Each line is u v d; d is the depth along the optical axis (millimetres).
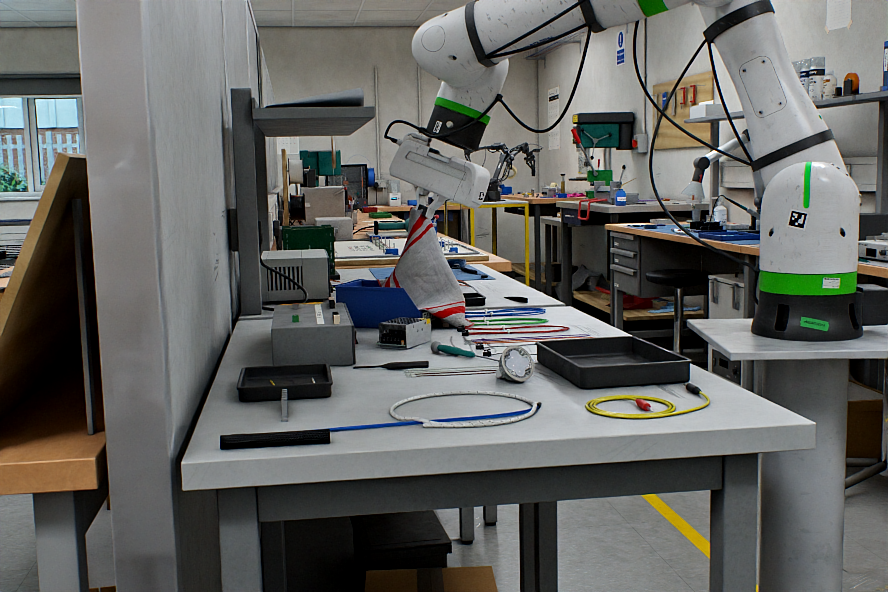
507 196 8646
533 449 1017
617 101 7748
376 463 994
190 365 1210
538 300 2101
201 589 1228
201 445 1025
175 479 999
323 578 2321
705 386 1245
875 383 4220
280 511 1022
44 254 991
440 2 8602
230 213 1981
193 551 1161
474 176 1707
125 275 936
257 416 1144
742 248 4005
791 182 1388
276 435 1011
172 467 980
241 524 1013
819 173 1376
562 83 9296
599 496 1071
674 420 1082
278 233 3102
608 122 7304
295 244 2578
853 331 1400
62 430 1061
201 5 1574
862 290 1428
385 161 10094
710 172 5796
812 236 1381
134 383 950
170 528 972
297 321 1465
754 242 4141
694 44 6230
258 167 2756
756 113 1586
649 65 7026
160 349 949
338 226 4022
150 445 959
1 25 9308
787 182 1393
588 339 1442
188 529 1122
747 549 1100
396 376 1350
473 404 1178
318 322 1455
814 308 1393
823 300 1391
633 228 5313
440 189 1750
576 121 7318
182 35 1274
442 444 1008
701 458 1083
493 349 1537
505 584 2694
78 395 1231
